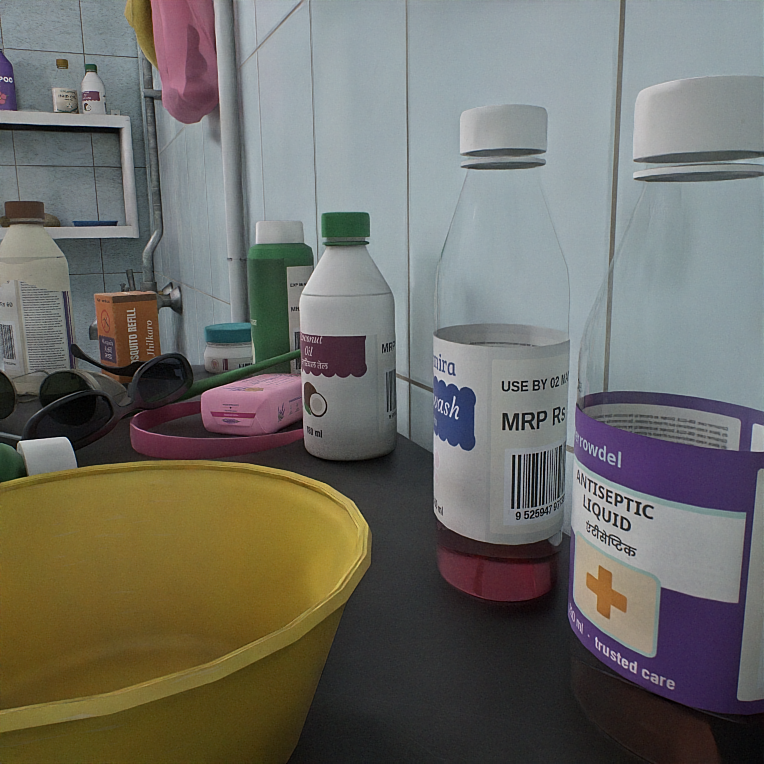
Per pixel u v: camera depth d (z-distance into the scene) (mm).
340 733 205
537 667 234
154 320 717
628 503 180
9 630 226
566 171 317
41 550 238
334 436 444
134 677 228
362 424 442
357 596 282
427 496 389
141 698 127
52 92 1938
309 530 227
